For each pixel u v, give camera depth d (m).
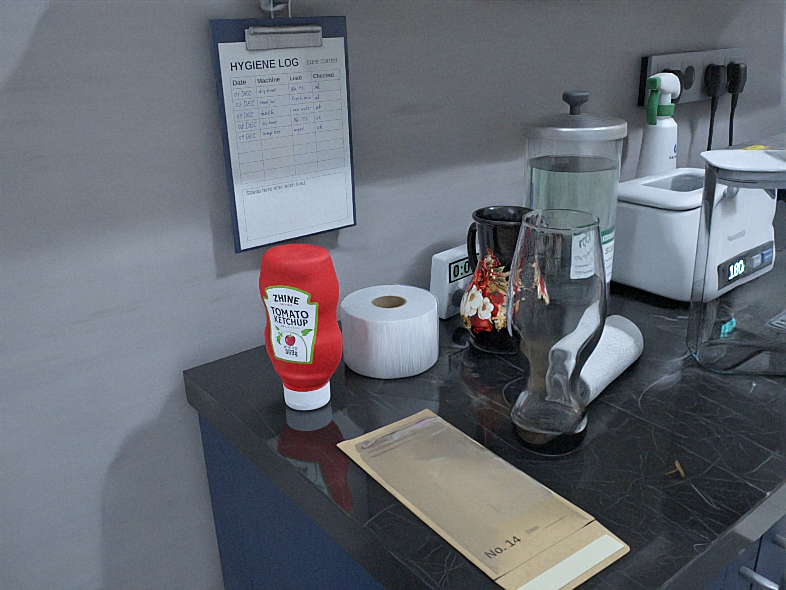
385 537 0.506
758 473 0.561
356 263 0.890
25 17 0.595
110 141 0.666
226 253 0.773
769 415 0.641
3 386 0.665
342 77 0.778
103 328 0.710
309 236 0.809
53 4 0.605
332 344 0.647
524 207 0.773
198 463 0.824
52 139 0.634
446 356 0.774
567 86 1.048
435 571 0.473
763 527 0.546
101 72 0.644
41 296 0.665
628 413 0.652
